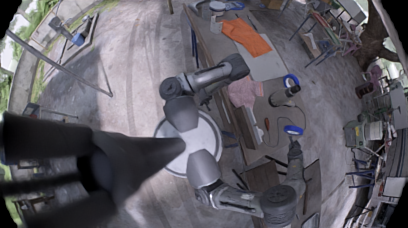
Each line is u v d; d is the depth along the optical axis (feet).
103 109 5.047
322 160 4.657
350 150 4.658
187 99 1.345
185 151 1.233
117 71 5.321
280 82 2.507
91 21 5.903
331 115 5.004
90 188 0.236
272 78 2.488
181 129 1.264
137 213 4.364
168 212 4.414
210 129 1.351
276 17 5.952
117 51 5.511
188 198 4.526
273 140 2.326
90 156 0.249
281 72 2.515
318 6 5.728
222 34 2.682
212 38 2.660
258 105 2.428
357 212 3.540
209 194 1.132
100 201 0.170
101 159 0.249
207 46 2.623
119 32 5.742
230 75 1.435
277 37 5.650
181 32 5.615
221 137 1.444
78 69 5.440
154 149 0.423
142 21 5.819
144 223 4.287
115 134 0.259
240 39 2.582
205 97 1.968
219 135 1.417
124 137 0.281
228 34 2.578
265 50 2.587
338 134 4.840
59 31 3.841
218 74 1.392
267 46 2.609
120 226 4.191
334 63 5.564
